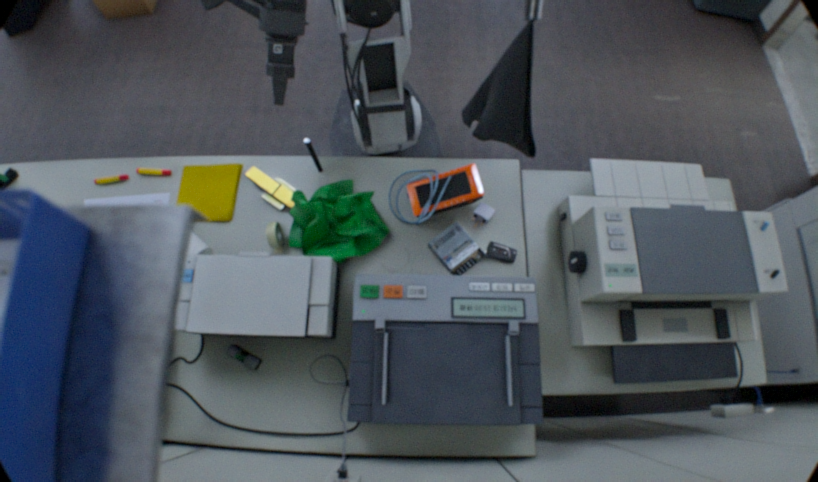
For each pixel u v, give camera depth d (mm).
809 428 774
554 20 2053
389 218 902
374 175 934
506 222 899
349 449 760
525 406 693
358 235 853
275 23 693
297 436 767
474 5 2080
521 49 541
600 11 2082
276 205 897
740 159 1810
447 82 1924
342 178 932
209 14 2078
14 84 1980
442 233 860
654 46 2013
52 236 248
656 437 940
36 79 1980
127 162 949
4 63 2044
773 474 506
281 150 1813
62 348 257
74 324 269
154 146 1826
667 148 1822
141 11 2070
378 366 701
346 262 872
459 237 857
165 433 764
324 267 750
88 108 1902
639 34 2036
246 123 1858
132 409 252
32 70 2004
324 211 845
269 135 1837
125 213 295
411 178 926
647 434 990
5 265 275
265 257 749
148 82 1942
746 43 2048
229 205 903
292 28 708
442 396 686
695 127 1860
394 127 1116
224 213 888
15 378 211
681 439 889
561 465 712
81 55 2017
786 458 575
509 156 1803
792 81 1978
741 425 995
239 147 1819
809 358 1120
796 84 1973
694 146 1827
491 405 681
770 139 1850
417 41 2001
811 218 1144
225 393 790
